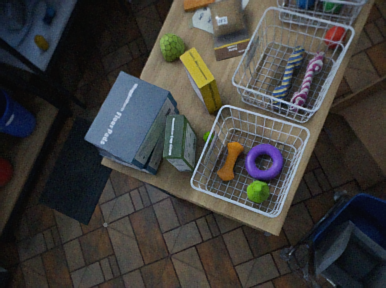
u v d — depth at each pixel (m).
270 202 0.864
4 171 1.789
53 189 1.939
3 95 1.743
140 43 1.971
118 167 0.991
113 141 0.827
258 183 0.808
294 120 0.889
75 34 2.097
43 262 1.881
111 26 2.042
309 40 0.916
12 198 1.835
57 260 1.862
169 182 0.945
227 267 1.633
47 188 1.951
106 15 2.064
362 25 0.888
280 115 0.901
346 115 1.614
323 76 0.890
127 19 2.022
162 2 1.982
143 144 0.820
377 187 1.532
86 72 2.029
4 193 1.854
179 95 0.983
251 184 0.831
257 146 0.864
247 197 0.880
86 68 2.034
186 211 1.731
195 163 0.936
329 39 0.855
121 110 0.836
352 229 0.977
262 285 1.581
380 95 1.592
